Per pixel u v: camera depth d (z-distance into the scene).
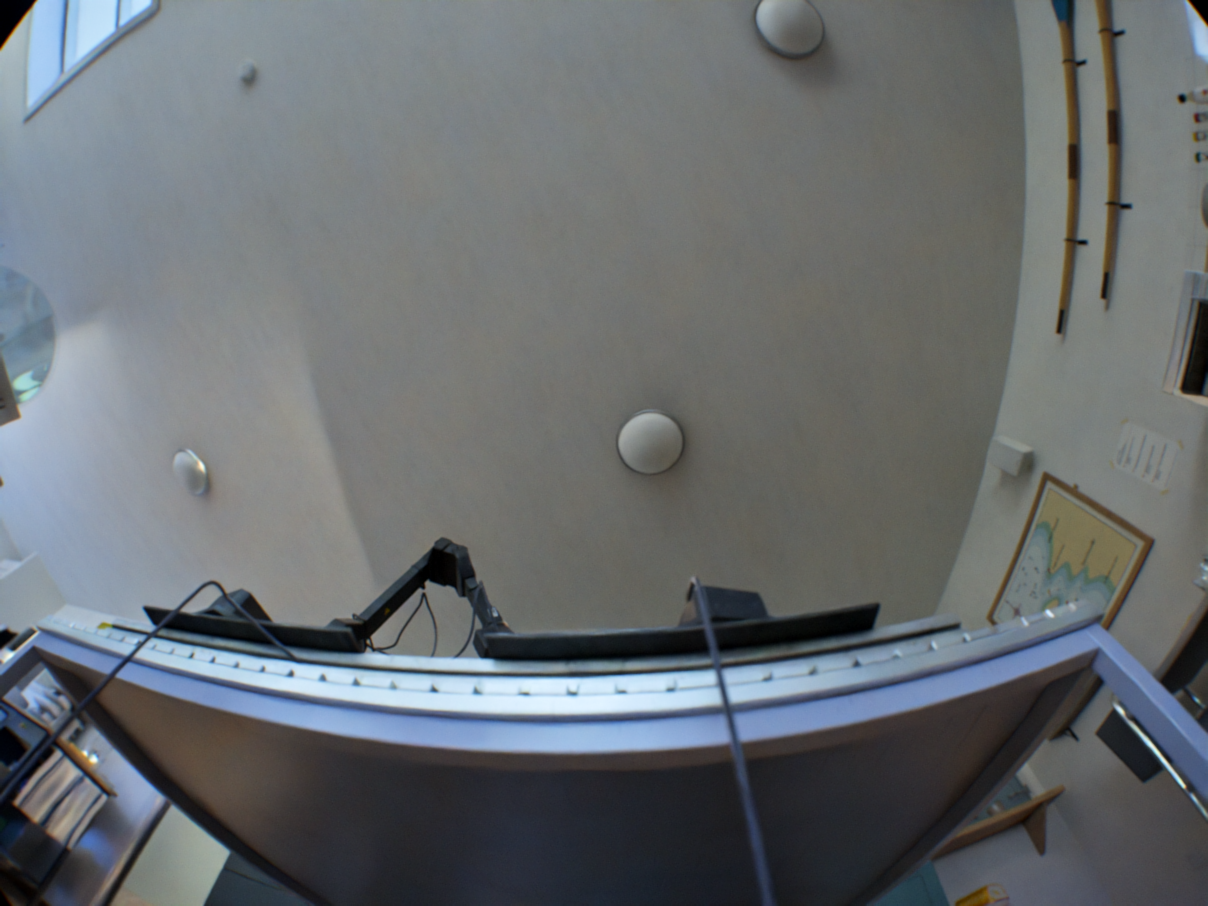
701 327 1.897
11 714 1.022
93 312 1.721
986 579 2.146
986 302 1.783
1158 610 1.008
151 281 1.693
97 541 2.487
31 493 2.304
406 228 1.701
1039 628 0.315
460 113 1.500
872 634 0.374
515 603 2.542
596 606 2.544
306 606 2.618
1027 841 1.226
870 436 2.101
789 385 2.000
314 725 0.308
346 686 0.342
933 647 0.333
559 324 1.895
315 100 1.414
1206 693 0.716
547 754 0.298
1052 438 1.644
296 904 0.961
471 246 1.747
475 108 1.494
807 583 2.487
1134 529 1.154
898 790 0.414
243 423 2.068
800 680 0.327
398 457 2.157
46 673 1.648
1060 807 1.277
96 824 1.188
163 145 1.385
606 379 1.998
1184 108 0.570
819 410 2.048
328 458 2.159
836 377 1.978
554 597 2.518
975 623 2.214
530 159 1.598
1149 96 0.687
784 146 1.555
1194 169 0.633
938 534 2.360
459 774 0.370
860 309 1.840
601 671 0.376
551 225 1.717
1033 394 1.751
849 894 0.651
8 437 2.057
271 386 1.985
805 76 1.413
